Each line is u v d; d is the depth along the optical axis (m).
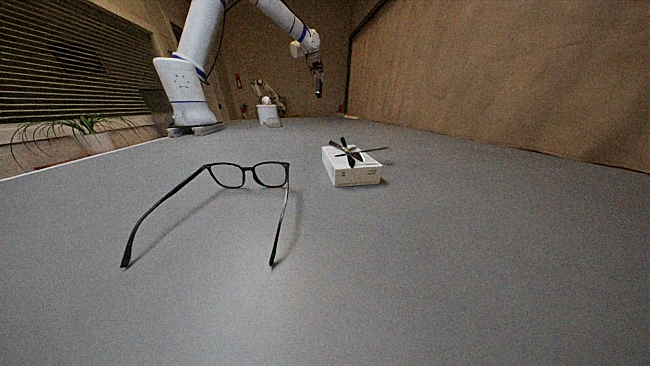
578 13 0.327
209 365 0.083
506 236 0.157
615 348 0.086
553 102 0.376
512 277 0.121
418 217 0.186
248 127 1.012
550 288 0.113
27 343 0.093
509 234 0.159
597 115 0.317
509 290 0.113
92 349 0.090
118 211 0.212
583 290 0.112
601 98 0.314
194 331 0.096
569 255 0.137
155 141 0.656
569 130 0.356
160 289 0.119
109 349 0.090
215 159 0.411
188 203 0.225
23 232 0.179
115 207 0.220
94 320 0.102
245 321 0.100
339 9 3.086
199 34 0.796
